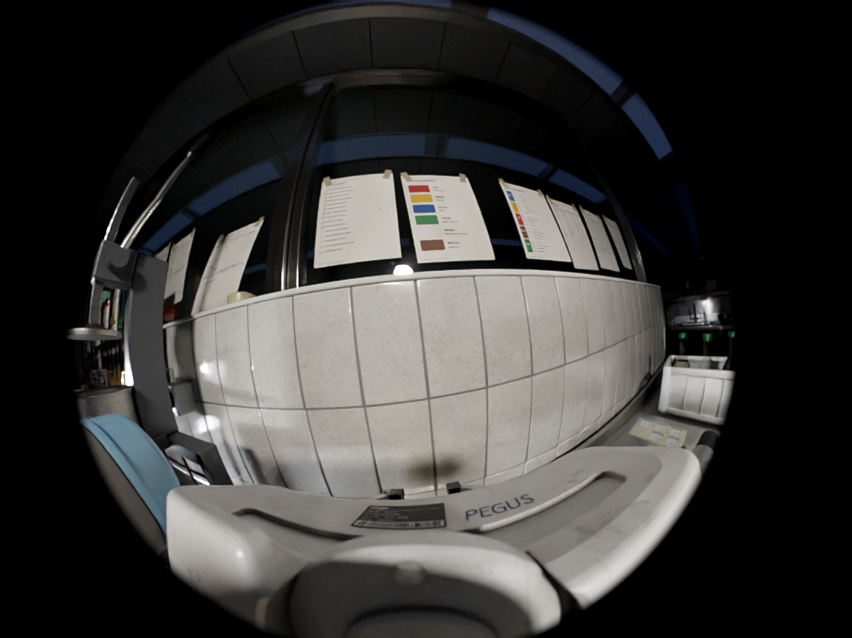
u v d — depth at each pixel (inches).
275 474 8.60
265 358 9.05
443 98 23.57
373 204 14.08
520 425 9.79
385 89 20.75
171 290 12.09
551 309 10.30
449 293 9.86
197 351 8.60
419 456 9.33
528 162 42.76
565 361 10.24
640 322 11.57
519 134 31.38
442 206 14.49
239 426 8.62
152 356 4.06
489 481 9.48
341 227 13.82
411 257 138.08
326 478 8.91
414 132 36.17
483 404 9.70
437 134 36.66
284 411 8.97
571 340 10.33
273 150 31.15
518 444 9.73
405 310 9.67
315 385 9.18
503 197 67.86
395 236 13.83
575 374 10.25
